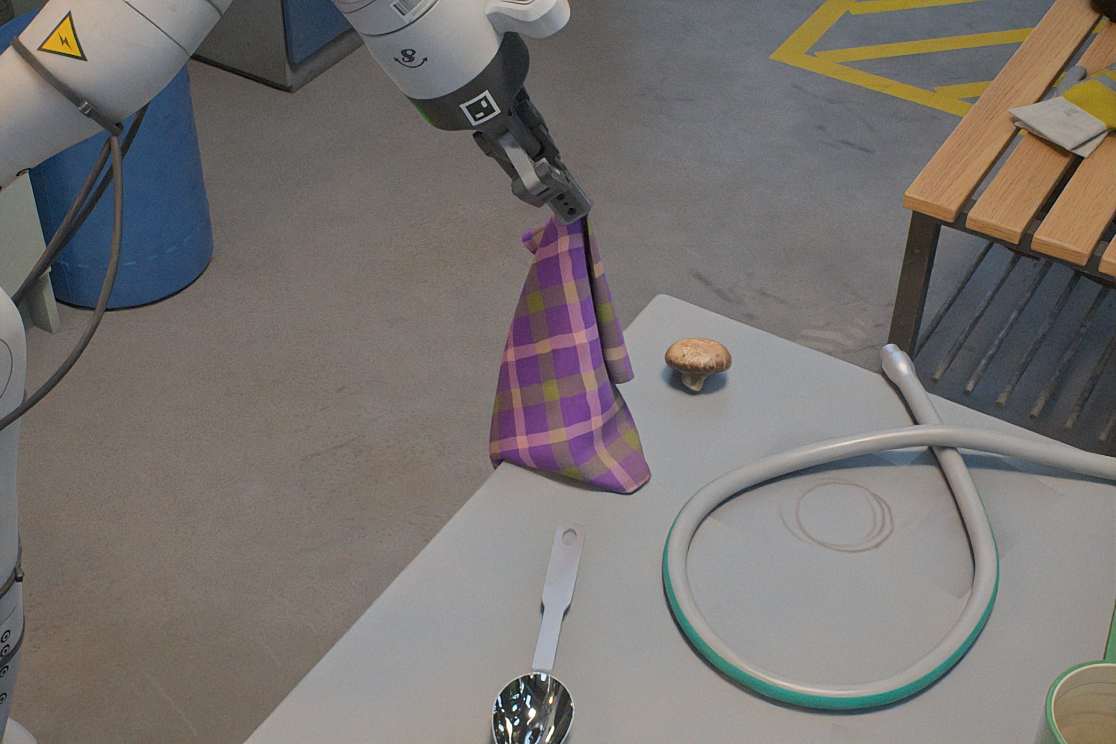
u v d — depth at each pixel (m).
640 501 1.099
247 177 2.705
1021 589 1.043
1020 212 1.892
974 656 1.001
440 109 0.928
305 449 2.204
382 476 2.166
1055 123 2.008
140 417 2.248
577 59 3.021
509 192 2.683
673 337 1.234
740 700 0.972
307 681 0.978
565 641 1.005
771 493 1.107
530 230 1.095
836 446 1.115
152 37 0.788
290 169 2.725
